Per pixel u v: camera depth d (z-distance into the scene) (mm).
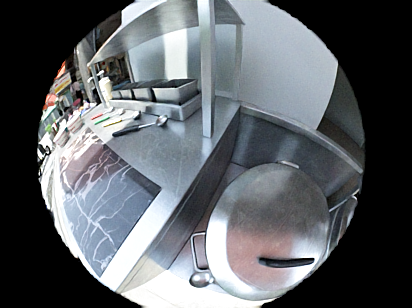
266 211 168
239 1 126
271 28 185
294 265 62
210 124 238
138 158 233
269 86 384
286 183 200
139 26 139
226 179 611
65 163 221
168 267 299
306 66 220
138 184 188
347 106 1258
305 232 118
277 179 210
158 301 271
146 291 338
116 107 467
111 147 263
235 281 91
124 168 212
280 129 394
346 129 1710
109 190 175
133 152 246
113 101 440
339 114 1735
